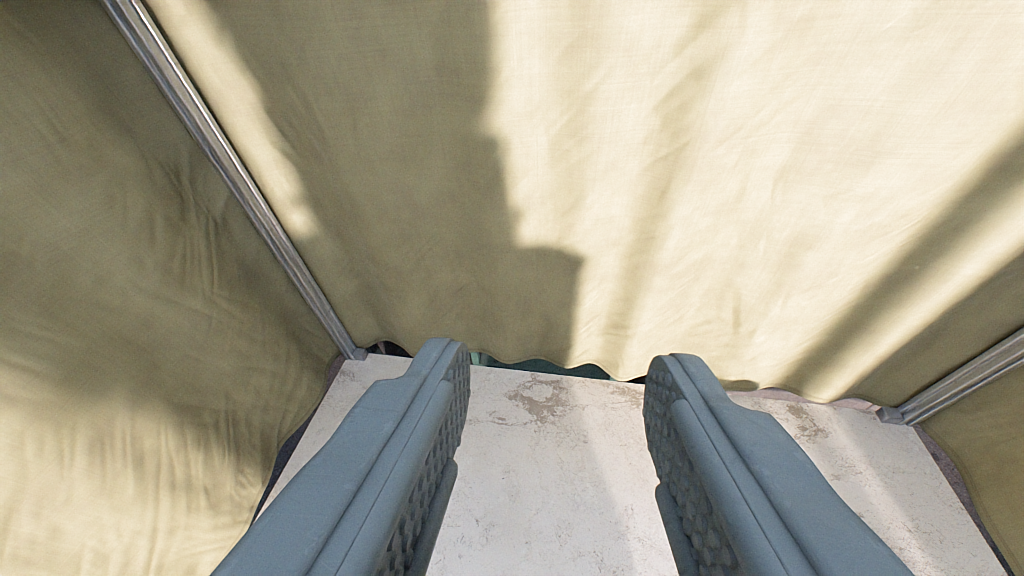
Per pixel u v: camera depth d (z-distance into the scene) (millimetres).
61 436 295
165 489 376
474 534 461
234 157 400
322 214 484
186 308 390
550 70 311
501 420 566
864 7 251
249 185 423
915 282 387
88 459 312
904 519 440
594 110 320
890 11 248
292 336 553
